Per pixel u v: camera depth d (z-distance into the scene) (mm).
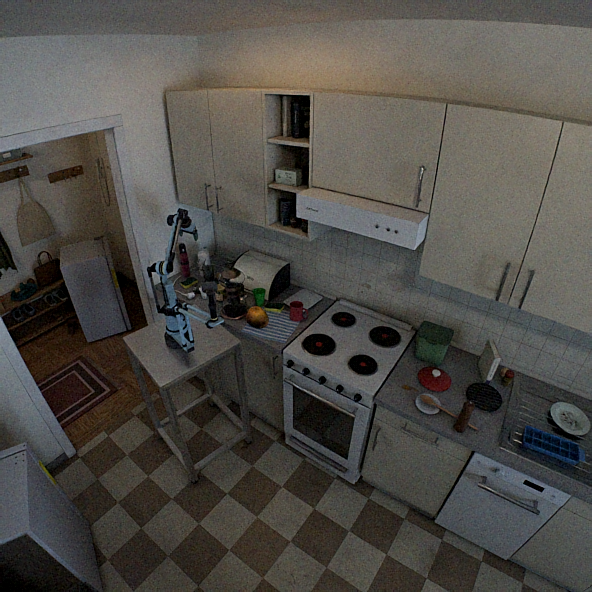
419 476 1783
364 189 1549
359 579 1708
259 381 2298
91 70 1672
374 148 1437
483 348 1877
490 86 1341
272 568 1762
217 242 2867
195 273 2658
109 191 3637
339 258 2215
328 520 1997
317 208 1584
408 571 1729
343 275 2253
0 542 1085
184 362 1824
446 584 1656
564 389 1658
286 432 2338
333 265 2267
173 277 2608
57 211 3452
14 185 3016
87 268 2997
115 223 3853
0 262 3028
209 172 2086
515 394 1652
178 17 1378
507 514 1510
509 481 1421
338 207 1517
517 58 1232
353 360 1875
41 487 1421
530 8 927
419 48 1435
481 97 1382
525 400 1620
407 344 1992
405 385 1733
